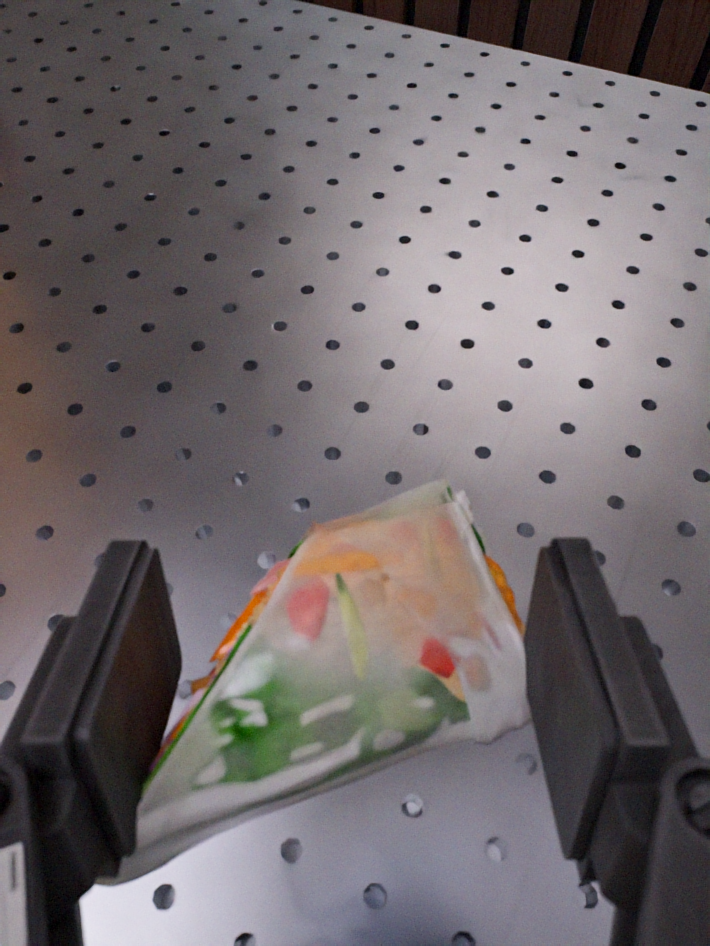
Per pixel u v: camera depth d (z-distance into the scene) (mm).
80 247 339
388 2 802
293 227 346
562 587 107
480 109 400
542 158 374
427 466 270
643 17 705
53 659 106
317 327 310
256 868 198
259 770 111
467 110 399
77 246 340
